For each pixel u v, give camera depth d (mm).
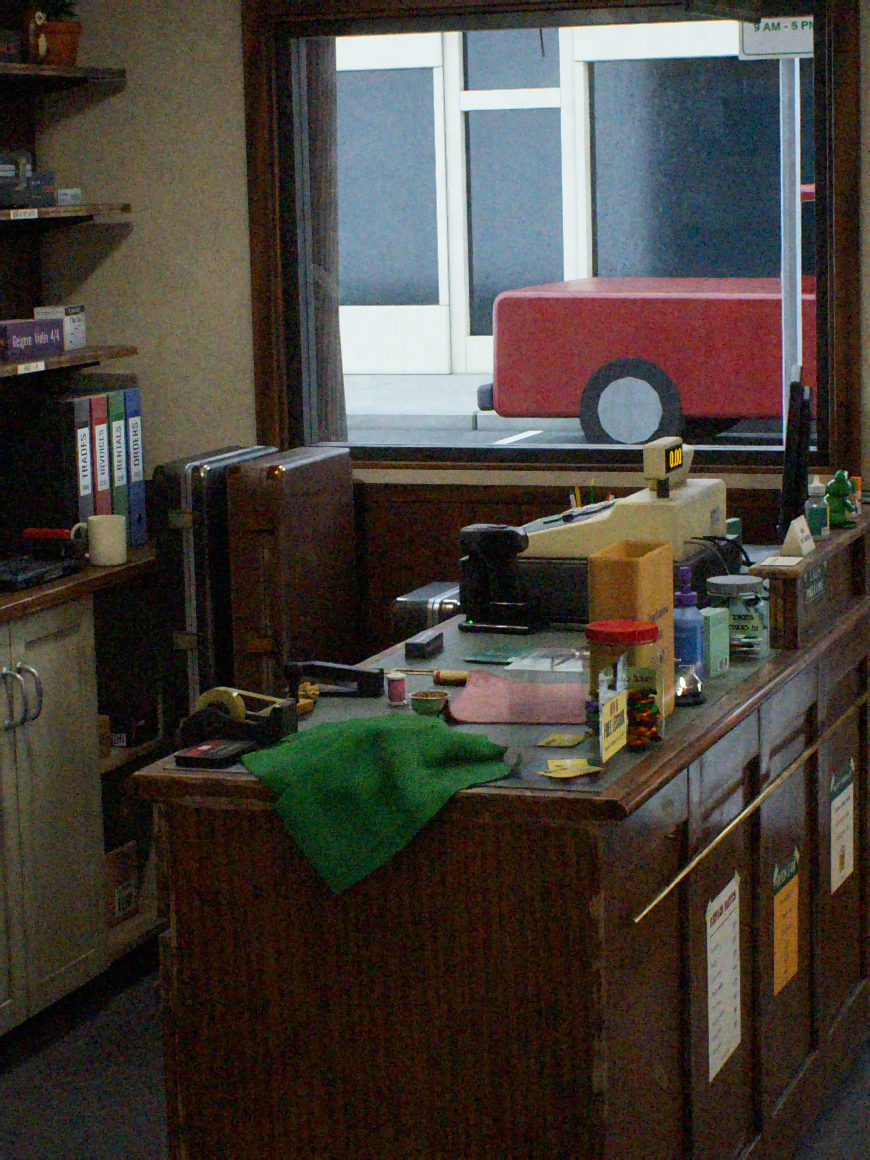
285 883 3514
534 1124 3447
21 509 5657
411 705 3835
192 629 5522
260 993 3550
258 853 3521
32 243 5999
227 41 5816
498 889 3416
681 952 3797
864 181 5408
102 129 5943
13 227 5802
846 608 4703
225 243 5885
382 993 3491
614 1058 3443
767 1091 4265
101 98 5933
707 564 4652
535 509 5738
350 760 3483
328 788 3471
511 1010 3435
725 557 4770
